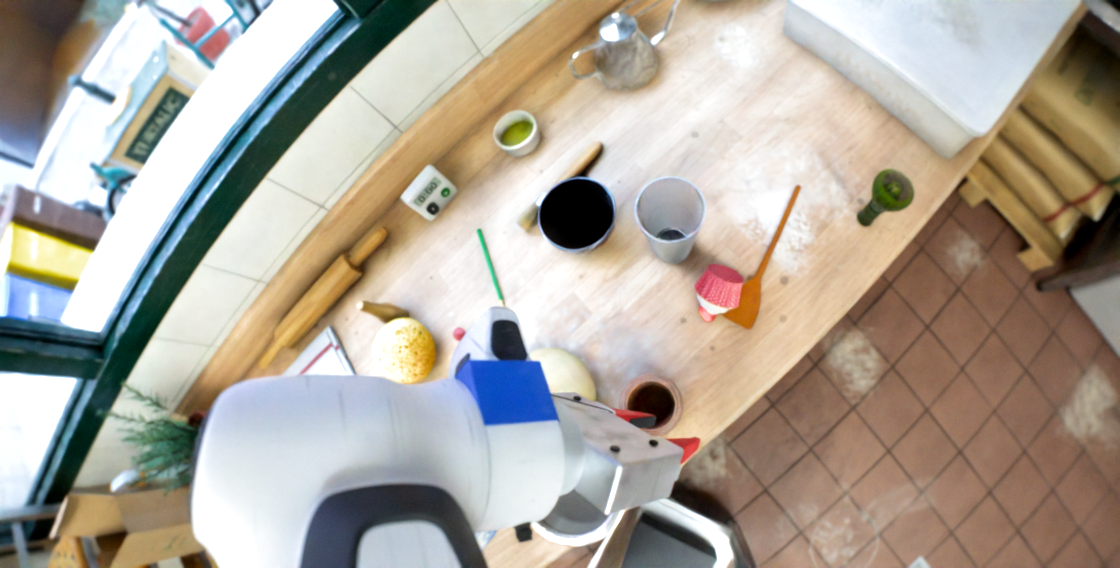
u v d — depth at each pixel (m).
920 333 1.241
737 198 0.648
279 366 0.865
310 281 0.838
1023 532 0.981
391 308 0.733
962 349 1.179
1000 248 1.175
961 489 1.096
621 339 0.665
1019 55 0.436
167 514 0.693
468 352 0.274
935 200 0.547
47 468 0.675
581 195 0.696
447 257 0.781
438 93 0.733
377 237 0.792
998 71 0.448
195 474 0.135
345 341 0.819
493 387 0.224
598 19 0.777
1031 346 1.085
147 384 0.728
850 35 0.532
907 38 0.502
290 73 0.557
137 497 0.656
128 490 0.896
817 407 1.316
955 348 1.188
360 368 0.797
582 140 0.745
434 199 0.776
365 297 0.822
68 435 0.647
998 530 1.016
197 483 0.134
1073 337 1.026
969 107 0.459
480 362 0.229
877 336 1.291
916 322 1.251
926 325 1.238
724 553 1.189
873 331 1.298
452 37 0.655
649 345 0.651
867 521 1.188
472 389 0.221
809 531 1.245
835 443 1.275
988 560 1.007
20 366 0.480
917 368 1.225
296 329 0.809
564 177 0.715
